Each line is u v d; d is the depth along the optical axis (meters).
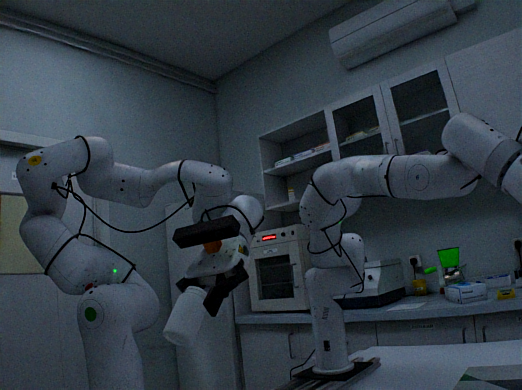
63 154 0.678
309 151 2.565
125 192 0.756
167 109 3.108
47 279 2.154
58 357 2.073
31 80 2.263
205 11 2.611
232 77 3.441
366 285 1.854
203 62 3.279
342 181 0.787
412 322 1.535
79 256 0.623
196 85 3.370
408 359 1.144
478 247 1.918
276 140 2.853
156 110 3.018
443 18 2.046
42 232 0.633
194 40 2.943
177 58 3.164
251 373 2.123
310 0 2.602
